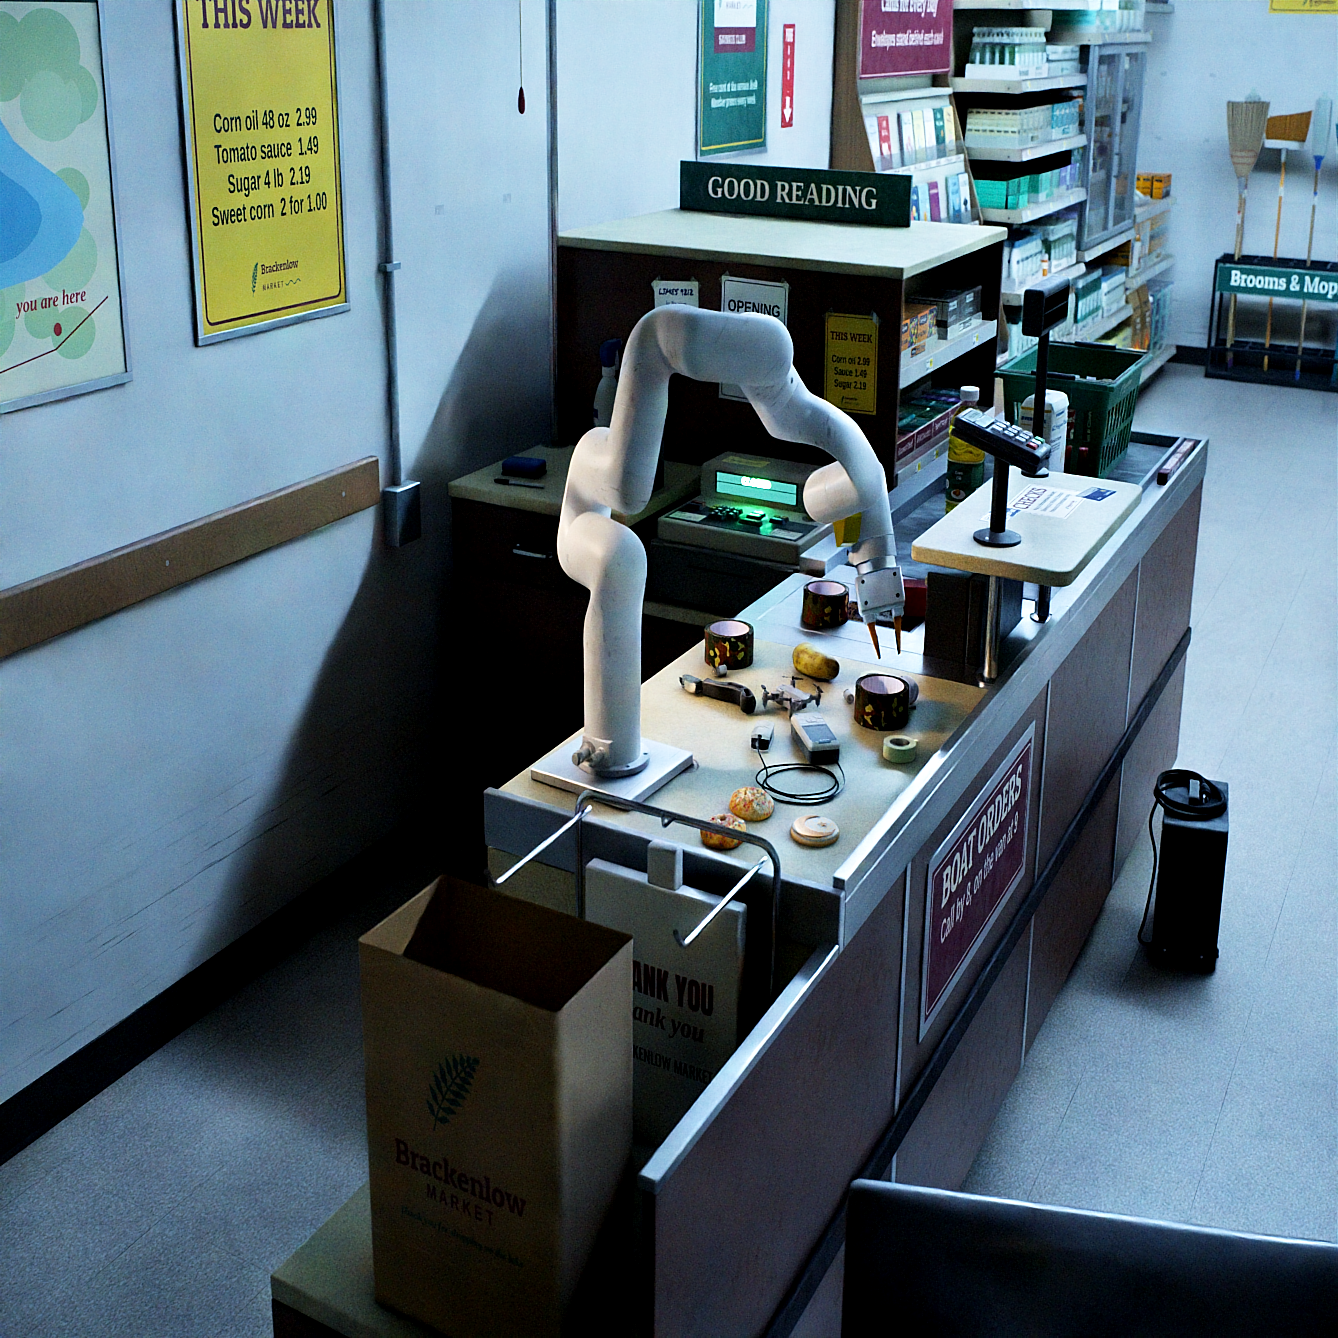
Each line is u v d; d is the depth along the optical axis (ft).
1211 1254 6.040
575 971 6.745
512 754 13.979
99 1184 10.506
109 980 11.365
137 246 10.751
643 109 16.609
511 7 14.272
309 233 12.230
